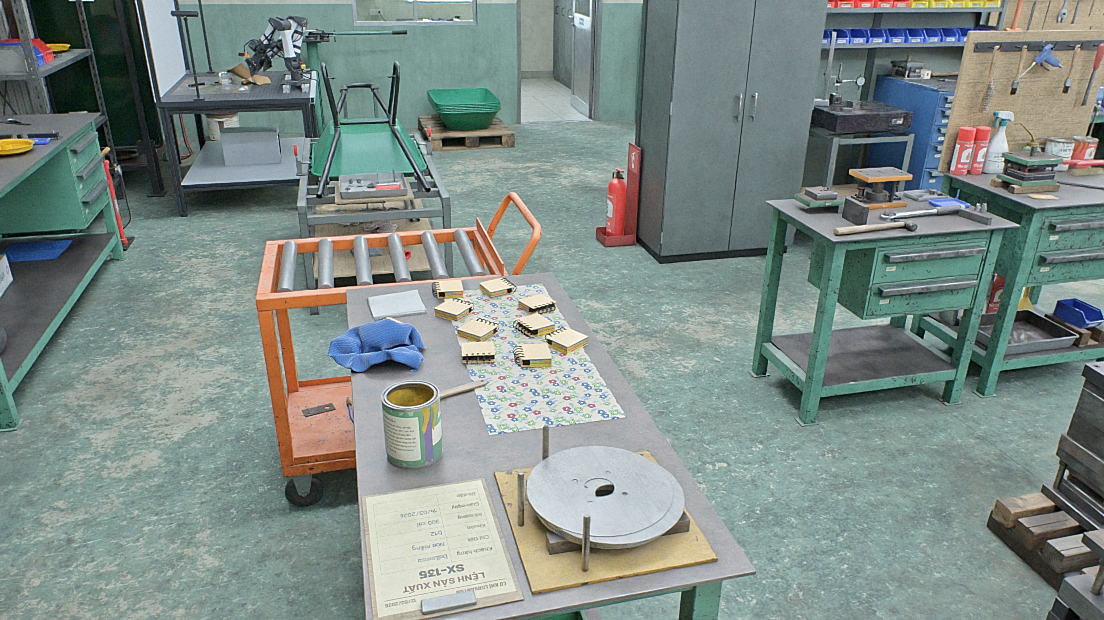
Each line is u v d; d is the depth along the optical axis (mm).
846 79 5107
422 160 4566
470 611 1177
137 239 5099
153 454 2978
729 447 3072
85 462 2927
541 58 11361
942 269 3073
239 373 3543
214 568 2443
